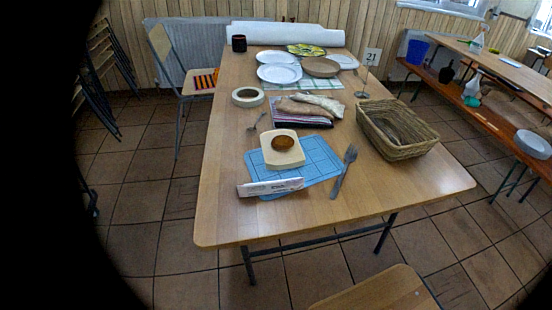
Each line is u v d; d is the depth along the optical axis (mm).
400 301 608
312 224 481
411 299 615
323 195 544
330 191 557
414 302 609
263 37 1292
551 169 1198
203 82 1440
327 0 2010
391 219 991
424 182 623
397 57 2400
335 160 642
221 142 639
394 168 652
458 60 2817
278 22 1819
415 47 2182
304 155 613
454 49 1983
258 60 1077
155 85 1963
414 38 2422
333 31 1434
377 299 608
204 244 409
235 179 545
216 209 473
